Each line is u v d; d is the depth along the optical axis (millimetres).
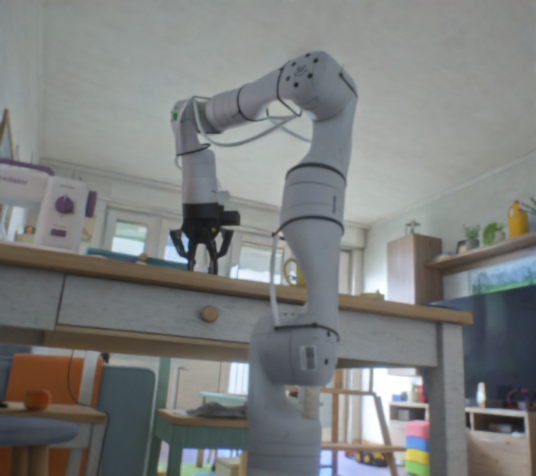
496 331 3985
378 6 2829
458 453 1155
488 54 3159
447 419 1165
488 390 3958
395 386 5493
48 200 1285
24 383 2070
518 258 4299
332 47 3191
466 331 4271
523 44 3051
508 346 3857
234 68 3468
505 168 4594
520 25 2900
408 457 3865
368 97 3701
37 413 1208
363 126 4106
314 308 647
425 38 3056
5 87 2399
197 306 1018
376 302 1140
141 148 4762
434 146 4353
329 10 2883
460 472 1145
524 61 3201
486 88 3502
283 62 3369
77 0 2936
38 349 3879
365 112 3900
